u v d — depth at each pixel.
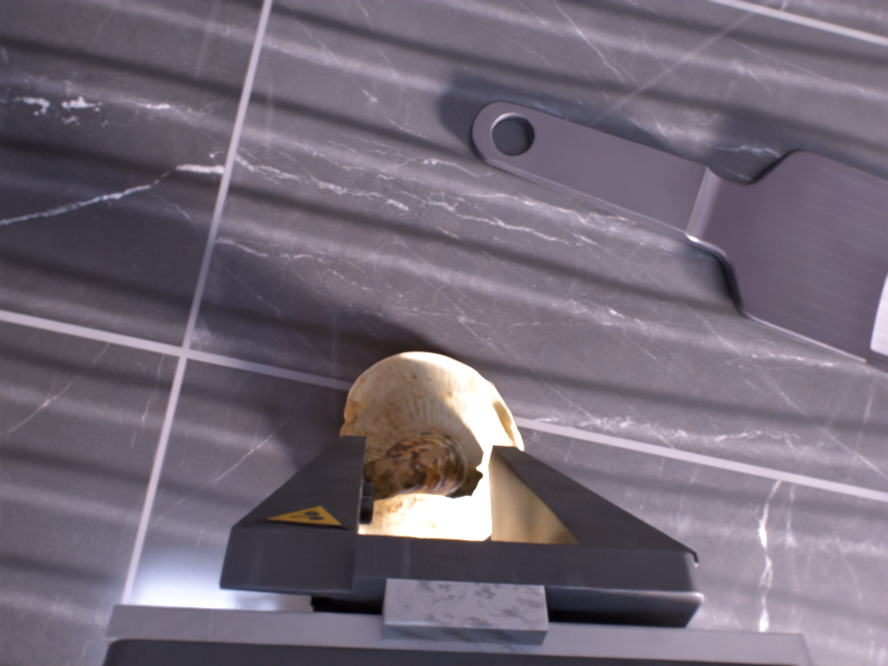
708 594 0.245
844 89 0.264
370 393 0.228
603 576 0.112
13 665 0.224
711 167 0.257
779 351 0.254
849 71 0.265
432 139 0.249
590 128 0.246
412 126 0.249
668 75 0.258
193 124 0.242
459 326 0.245
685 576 0.114
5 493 0.228
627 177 0.244
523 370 0.246
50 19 0.240
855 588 0.250
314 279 0.242
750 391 0.252
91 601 0.228
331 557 0.114
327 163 0.245
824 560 0.250
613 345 0.249
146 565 0.230
